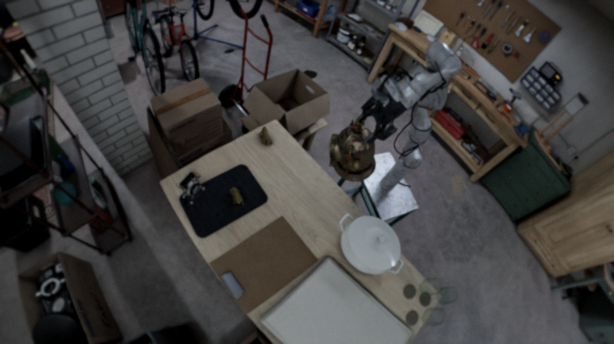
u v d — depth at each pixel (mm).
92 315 859
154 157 1664
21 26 487
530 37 1697
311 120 1616
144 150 1620
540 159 1892
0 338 667
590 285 1651
